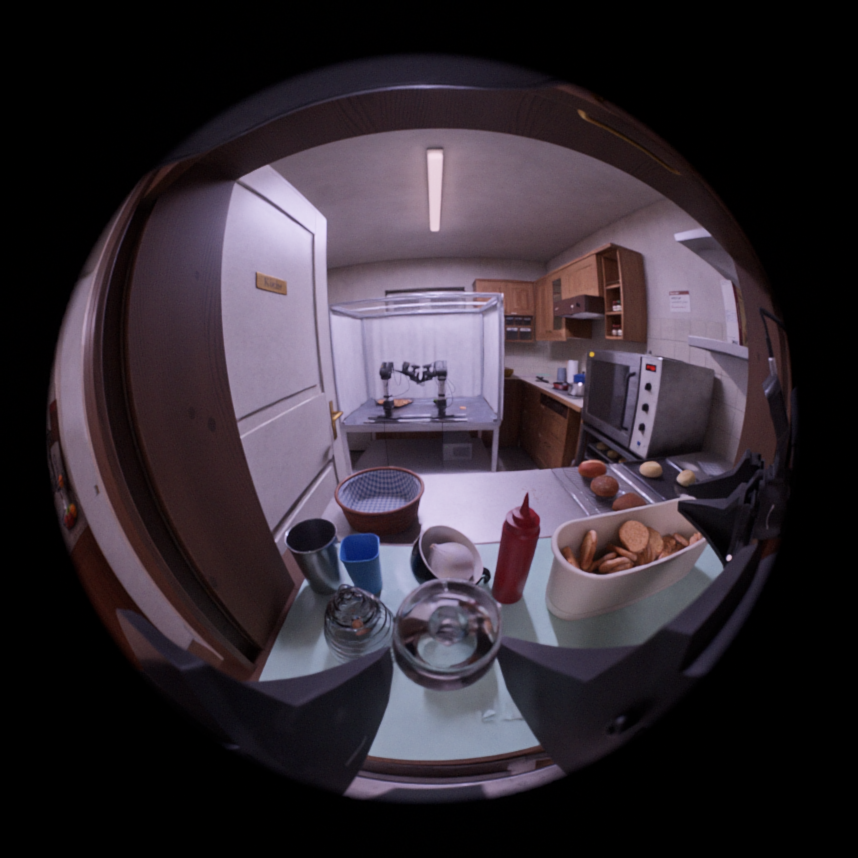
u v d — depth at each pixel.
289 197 0.628
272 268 0.654
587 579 0.251
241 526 0.291
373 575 0.370
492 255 2.969
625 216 1.242
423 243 2.575
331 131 0.153
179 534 0.182
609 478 0.706
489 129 0.164
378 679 0.052
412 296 1.790
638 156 0.095
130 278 0.098
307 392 0.977
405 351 2.884
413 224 2.050
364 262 3.120
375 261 3.128
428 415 2.231
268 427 0.696
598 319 2.036
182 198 0.111
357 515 0.626
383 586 0.412
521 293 2.907
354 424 2.141
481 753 0.118
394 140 0.821
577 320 2.224
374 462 2.566
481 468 2.347
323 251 1.002
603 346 2.094
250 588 0.279
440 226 2.112
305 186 1.151
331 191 1.298
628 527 0.334
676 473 0.766
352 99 0.094
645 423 0.998
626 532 0.331
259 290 0.610
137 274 0.104
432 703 0.208
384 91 0.087
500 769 0.231
